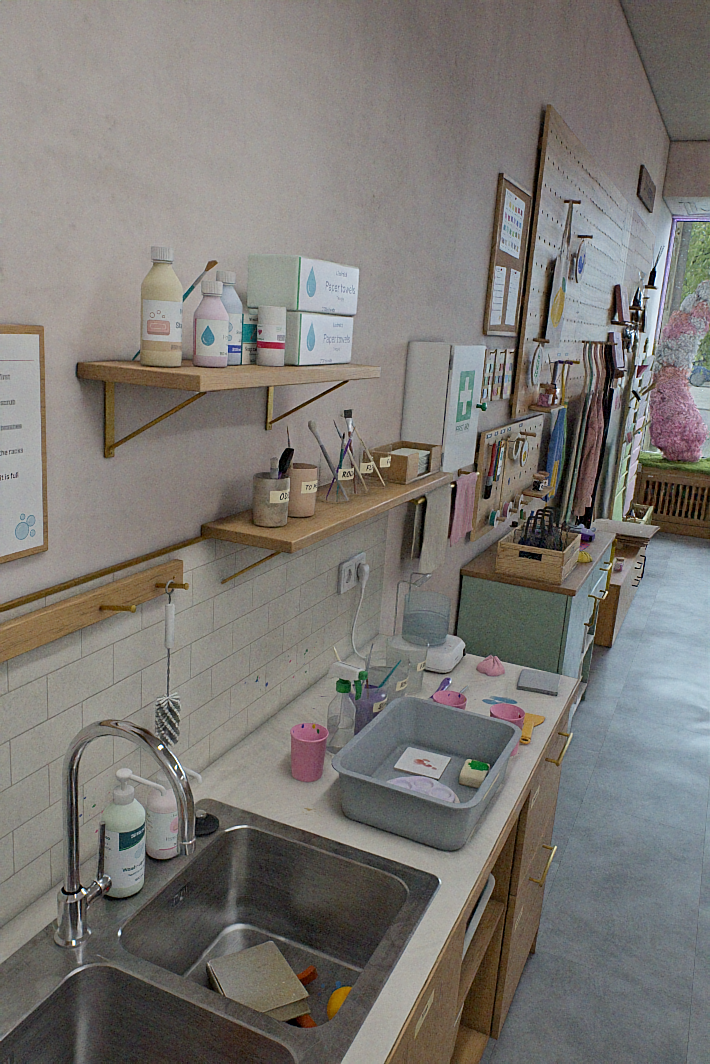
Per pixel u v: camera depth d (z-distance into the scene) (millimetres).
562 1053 2202
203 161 1431
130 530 1412
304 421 1923
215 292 1279
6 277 1094
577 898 2814
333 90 1798
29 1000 1138
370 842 1540
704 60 5232
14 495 1149
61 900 1223
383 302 2224
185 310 1452
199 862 1471
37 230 1128
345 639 2338
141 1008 1198
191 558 1576
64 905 1222
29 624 1193
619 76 4735
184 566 1559
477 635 3369
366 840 1545
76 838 1212
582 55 3835
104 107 1203
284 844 1535
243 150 1532
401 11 2039
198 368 1269
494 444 3263
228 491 1674
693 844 3164
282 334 1437
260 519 1607
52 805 1330
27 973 1183
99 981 1215
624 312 5655
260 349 1439
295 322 1476
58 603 1258
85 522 1307
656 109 6286
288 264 1458
